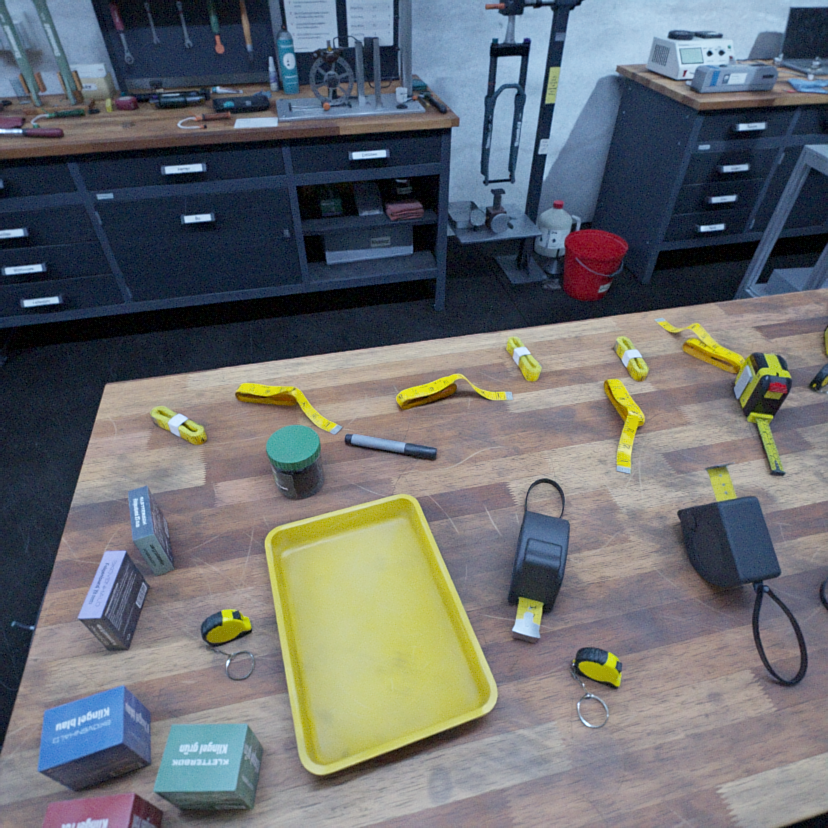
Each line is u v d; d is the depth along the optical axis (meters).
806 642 0.576
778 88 2.316
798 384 0.885
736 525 0.576
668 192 2.446
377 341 2.391
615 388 0.839
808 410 0.840
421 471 0.748
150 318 2.520
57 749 0.440
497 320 2.513
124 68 2.121
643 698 0.535
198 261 2.146
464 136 2.786
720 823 0.462
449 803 0.473
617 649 0.571
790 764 0.494
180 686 0.543
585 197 3.173
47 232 1.949
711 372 0.907
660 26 2.617
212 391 0.869
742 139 2.325
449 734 0.512
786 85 2.356
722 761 0.496
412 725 0.515
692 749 0.503
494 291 2.699
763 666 0.558
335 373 0.903
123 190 1.911
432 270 2.409
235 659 0.562
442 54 2.489
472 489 0.726
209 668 0.556
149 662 0.560
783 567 0.641
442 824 0.462
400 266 2.428
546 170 3.007
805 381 0.891
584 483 0.734
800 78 2.455
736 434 0.802
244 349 2.347
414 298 2.650
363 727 0.514
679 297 2.665
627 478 0.740
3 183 1.789
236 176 1.964
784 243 3.094
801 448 0.781
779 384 0.777
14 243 1.949
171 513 0.696
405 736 0.480
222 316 2.533
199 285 2.215
